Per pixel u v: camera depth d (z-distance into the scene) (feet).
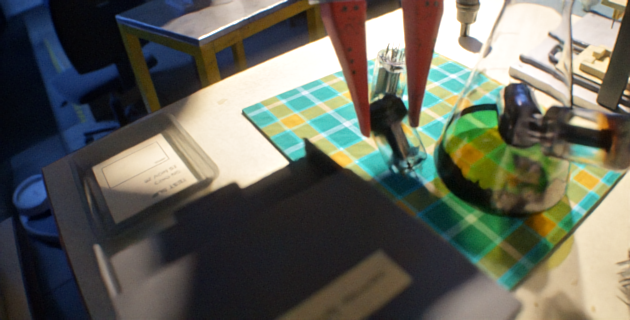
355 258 0.612
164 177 1.317
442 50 1.931
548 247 0.981
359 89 1.039
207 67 2.599
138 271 0.682
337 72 1.780
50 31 12.673
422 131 1.406
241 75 1.863
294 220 0.681
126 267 0.690
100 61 4.789
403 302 0.546
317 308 0.549
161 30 2.711
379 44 2.019
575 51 1.763
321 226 0.666
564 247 0.991
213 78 2.676
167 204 1.239
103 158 1.454
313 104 1.589
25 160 6.604
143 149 1.451
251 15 2.713
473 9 1.906
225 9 2.865
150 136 1.539
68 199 1.288
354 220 0.671
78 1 4.309
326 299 0.560
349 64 1.003
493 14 2.305
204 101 1.708
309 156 0.887
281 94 1.668
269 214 0.695
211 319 0.545
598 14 2.305
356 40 0.982
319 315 0.541
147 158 1.406
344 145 1.376
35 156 6.671
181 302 0.568
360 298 0.556
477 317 0.515
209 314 0.551
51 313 4.153
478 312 0.520
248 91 1.740
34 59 10.639
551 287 0.905
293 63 1.915
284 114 1.550
